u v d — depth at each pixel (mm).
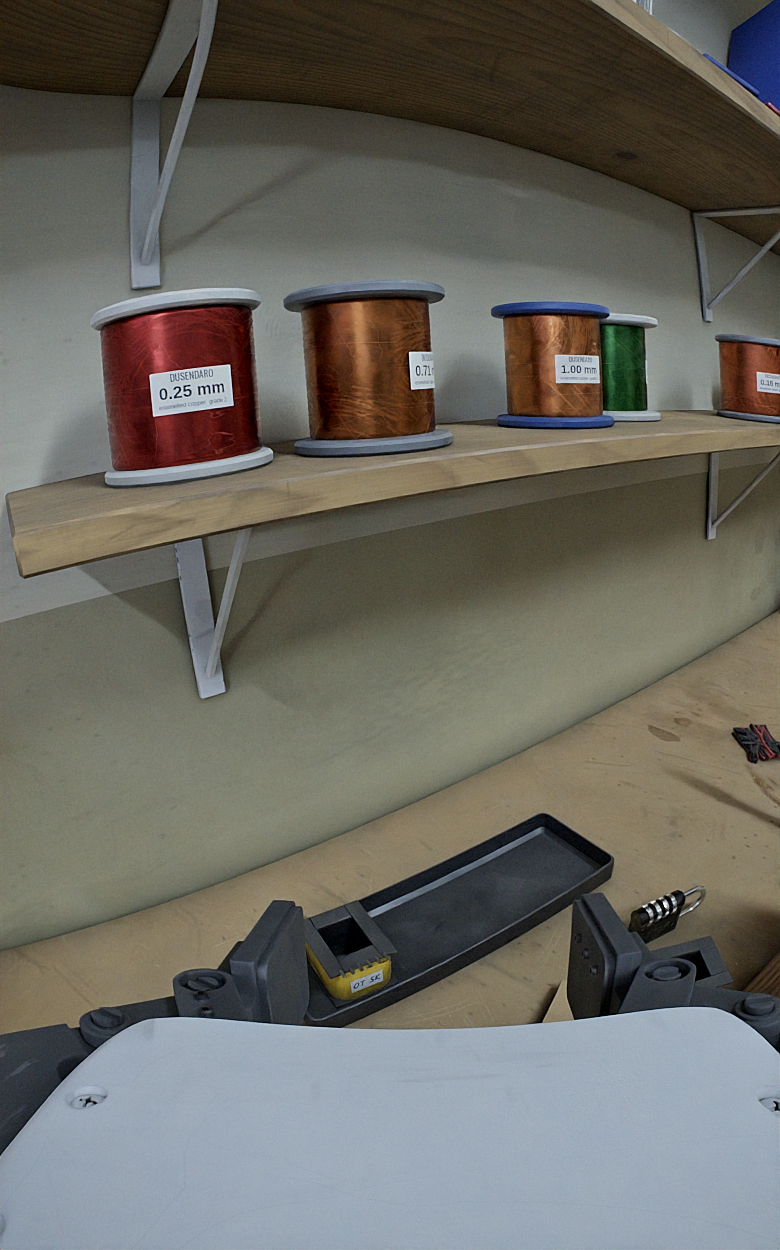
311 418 395
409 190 506
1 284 356
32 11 256
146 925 520
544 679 761
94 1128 51
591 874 523
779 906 462
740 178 539
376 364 361
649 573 831
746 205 636
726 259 796
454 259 551
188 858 559
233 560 395
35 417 402
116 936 503
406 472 343
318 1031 83
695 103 382
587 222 626
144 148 370
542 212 590
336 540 562
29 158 332
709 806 622
